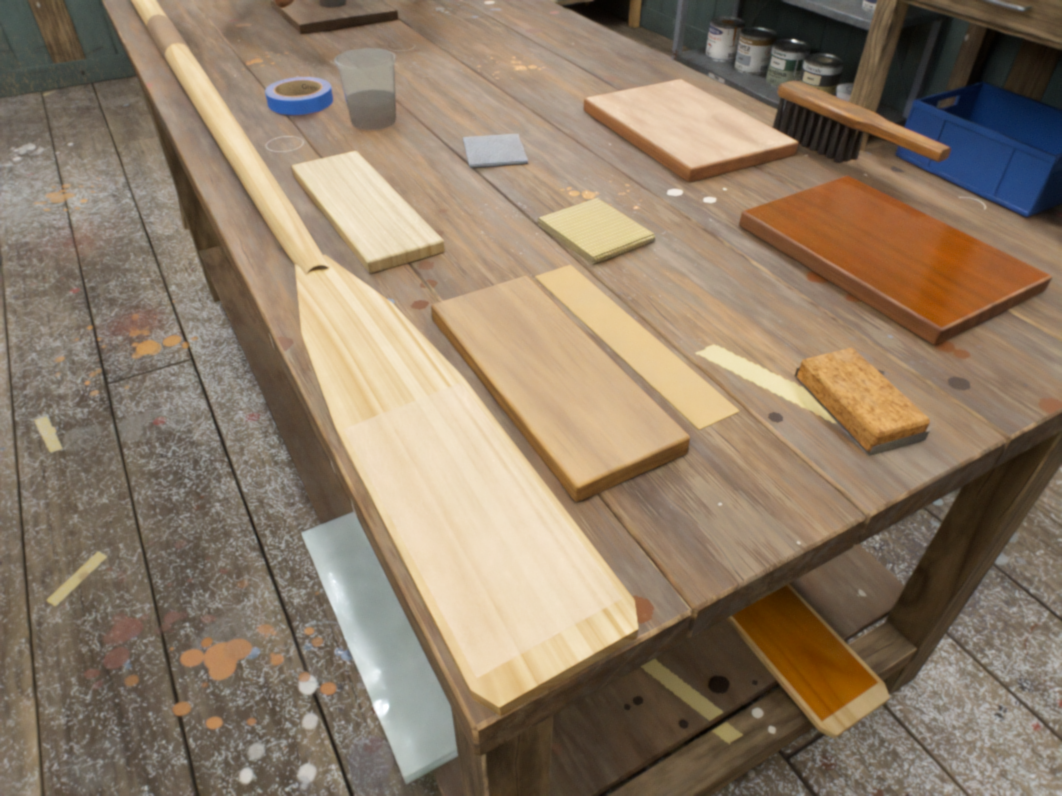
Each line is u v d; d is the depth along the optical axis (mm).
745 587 588
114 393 1974
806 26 3358
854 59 3202
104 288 2335
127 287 2340
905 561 1586
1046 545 1617
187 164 1127
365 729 1320
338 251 943
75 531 1639
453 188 1070
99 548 1605
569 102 1310
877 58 2437
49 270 2410
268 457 1804
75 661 1413
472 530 597
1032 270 874
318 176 1057
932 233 936
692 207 1030
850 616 1285
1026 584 1544
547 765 714
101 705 1350
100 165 2975
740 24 3452
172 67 1356
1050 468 991
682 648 1240
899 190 1069
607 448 659
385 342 770
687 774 1111
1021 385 757
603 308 851
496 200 1044
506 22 1654
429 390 716
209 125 1163
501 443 663
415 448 663
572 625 535
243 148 1073
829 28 3259
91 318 2232
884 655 1253
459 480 635
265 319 839
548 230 975
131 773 1264
